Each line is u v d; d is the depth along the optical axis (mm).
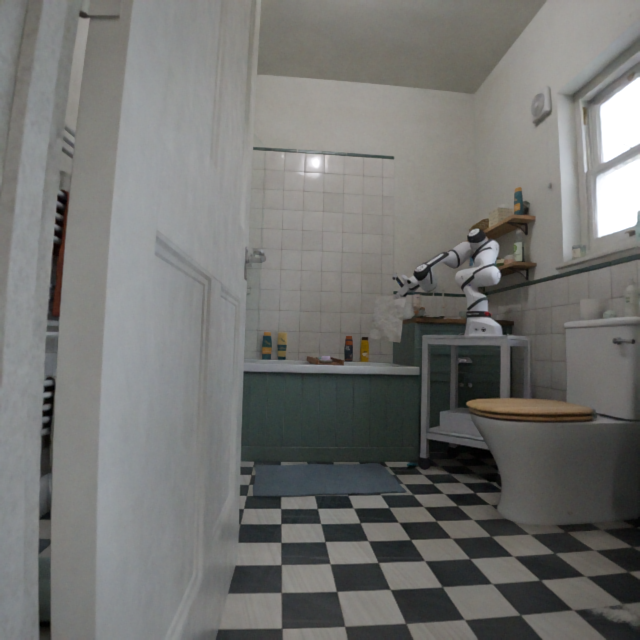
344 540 1433
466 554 1341
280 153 3224
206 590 800
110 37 367
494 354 2733
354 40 2847
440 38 2789
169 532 596
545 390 2376
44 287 333
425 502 1809
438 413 2681
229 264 995
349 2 2507
